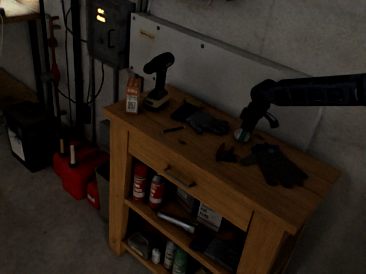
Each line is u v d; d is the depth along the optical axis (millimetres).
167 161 1352
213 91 1584
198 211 1582
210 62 1535
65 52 2408
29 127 2192
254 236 1192
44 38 2415
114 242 1903
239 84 1479
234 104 1535
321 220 1565
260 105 1197
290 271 1800
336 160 1414
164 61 1409
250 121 1255
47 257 1875
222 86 1541
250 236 1204
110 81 2198
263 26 1405
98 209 2190
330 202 1502
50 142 2376
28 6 2459
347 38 1220
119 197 1689
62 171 2205
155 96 1482
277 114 1414
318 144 1439
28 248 1906
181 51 1620
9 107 2316
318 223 1581
